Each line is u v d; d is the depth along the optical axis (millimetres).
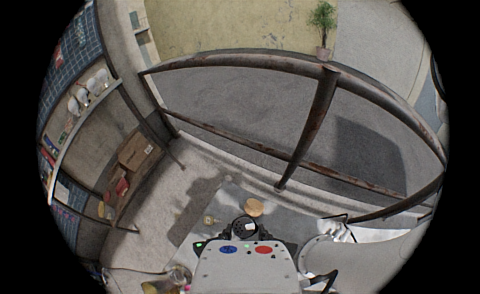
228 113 1411
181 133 1279
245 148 1064
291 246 107
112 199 454
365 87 147
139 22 3403
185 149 1121
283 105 1415
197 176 922
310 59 2530
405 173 438
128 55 497
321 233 189
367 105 1325
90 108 210
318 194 710
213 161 1006
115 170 536
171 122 1170
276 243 105
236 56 269
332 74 176
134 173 614
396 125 929
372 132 963
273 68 246
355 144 916
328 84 196
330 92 205
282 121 1235
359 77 1889
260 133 1159
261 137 1126
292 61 214
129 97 639
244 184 850
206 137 1198
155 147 757
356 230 154
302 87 1700
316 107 255
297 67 214
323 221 209
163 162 1037
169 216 692
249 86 1816
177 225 649
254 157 995
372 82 1786
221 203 281
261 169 915
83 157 322
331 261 78
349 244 85
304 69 208
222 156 1031
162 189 848
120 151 541
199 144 1145
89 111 208
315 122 282
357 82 156
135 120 779
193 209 740
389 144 779
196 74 2631
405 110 87
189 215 708
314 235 191
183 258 173
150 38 4937
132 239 477
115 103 557
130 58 526
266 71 2223
